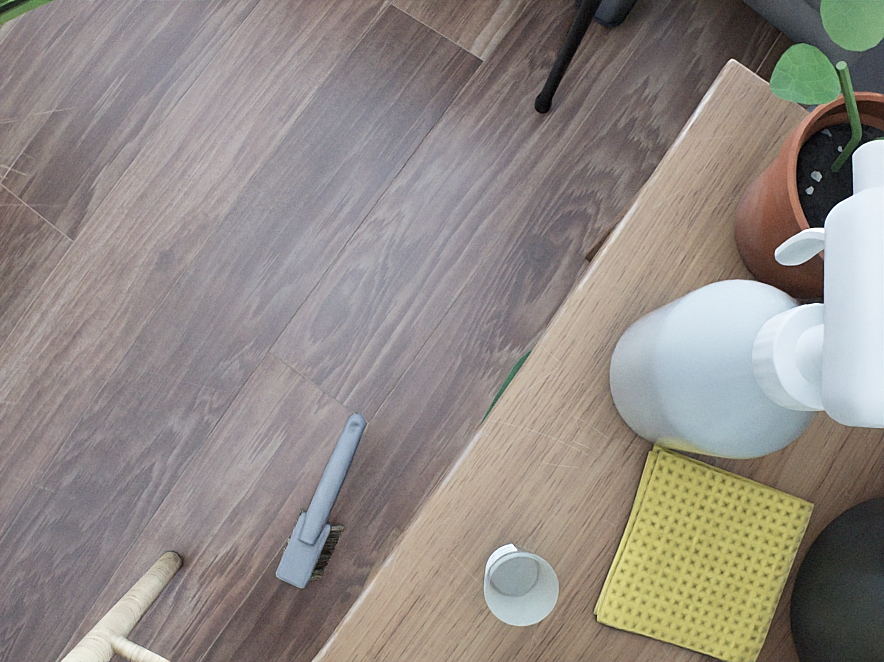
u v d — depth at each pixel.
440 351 0.776
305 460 0.766
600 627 0.358
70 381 0.779
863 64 0.608
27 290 0.792
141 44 0.824
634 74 0.809
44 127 0.814
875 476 0.364
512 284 0.783
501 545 0.363
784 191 0.299
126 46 0.824
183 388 0.776
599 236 0.746
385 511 0.758
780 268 0.341
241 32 0.823
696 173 0.384
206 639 0.746
